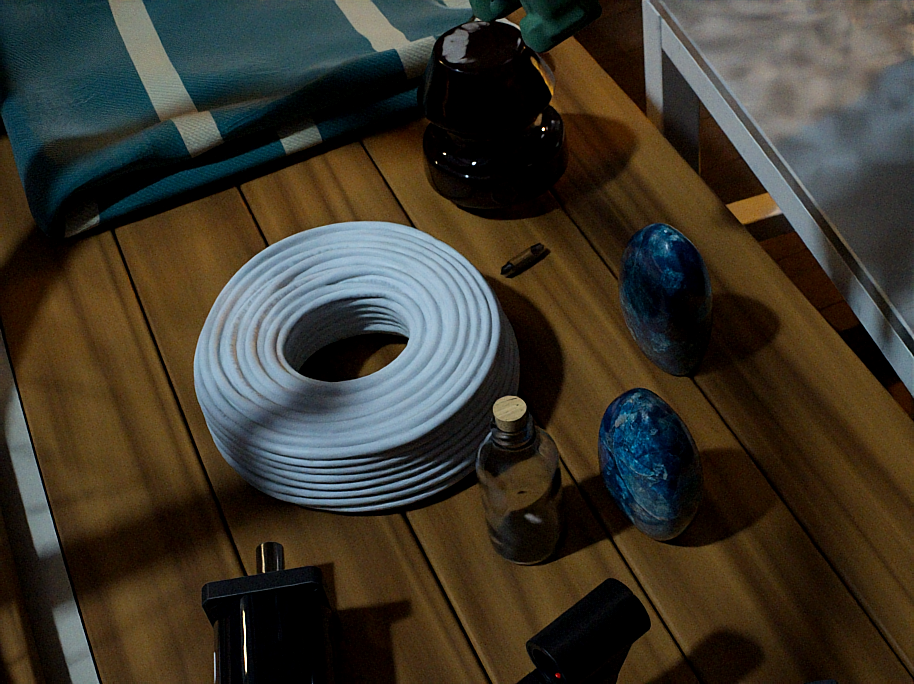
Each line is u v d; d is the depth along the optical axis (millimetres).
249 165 912
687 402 751
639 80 1829
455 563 702
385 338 810
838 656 640
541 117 853
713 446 729
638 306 734
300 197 902
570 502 717
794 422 733
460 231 861
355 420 697
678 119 1209
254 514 738
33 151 918
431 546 710
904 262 885
